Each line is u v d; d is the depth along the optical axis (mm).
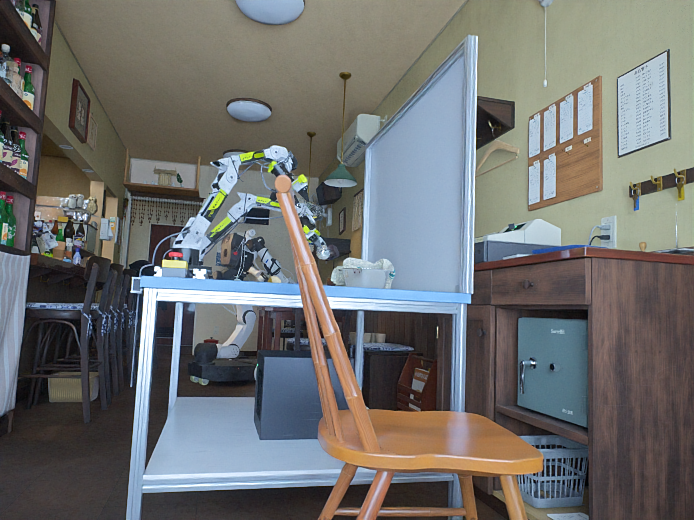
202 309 7029
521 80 2536
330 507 1240
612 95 1933
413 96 2188
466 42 1723
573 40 2172
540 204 2295
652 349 1418
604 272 1399
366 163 2848
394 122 2463
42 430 2663
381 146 2683
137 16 3515
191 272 1819
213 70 4274
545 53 2321
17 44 2559
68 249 4550
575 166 2085
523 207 2449
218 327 7056
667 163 1675
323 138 5852
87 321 2936
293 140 5966
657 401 1408
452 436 1077
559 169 2182
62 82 3871
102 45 3935
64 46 3861
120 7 3416
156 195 6953
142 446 1372
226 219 2291
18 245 2676
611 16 1964
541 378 1633
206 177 7189
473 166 1671
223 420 2061
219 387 4306
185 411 2202
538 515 1572
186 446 1662
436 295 1601
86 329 2929
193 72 4327
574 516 1567
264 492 1909
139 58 4120
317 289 888
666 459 1399
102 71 4382
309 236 2228
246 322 4707
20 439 2477
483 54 2931
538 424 1571
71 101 4108
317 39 3713
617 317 1397
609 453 1356
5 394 2449
